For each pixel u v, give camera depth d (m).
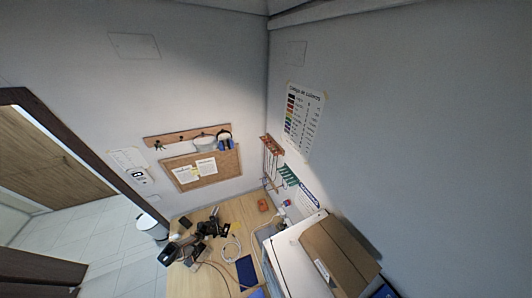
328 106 0.543
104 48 0.532
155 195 1.095
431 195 0.319
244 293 0.933
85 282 1.344
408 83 0.308
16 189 1.553
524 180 0.204
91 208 1.998
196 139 0.979
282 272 0.494
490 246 0.250
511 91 0.197
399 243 0.414
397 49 0.308
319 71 0.535
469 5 0.209
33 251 1.506
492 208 0.239
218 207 1.466
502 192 0.226
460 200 0.276
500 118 0.212
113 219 1.898
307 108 0.657
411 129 0.326
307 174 0.804
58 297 1.125
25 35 0.430
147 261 1.545
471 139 0.245
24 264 1.008
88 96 0.593
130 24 0.527
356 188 0.518
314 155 0.703
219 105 0.909
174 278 0.969
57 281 1.168
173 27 0.590
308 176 0.799
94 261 1.493
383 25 0.318
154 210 1.184
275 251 0.550
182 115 0.839
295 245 0.573
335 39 0.438
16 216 1.667
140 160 0.878
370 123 0.413
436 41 0.252
